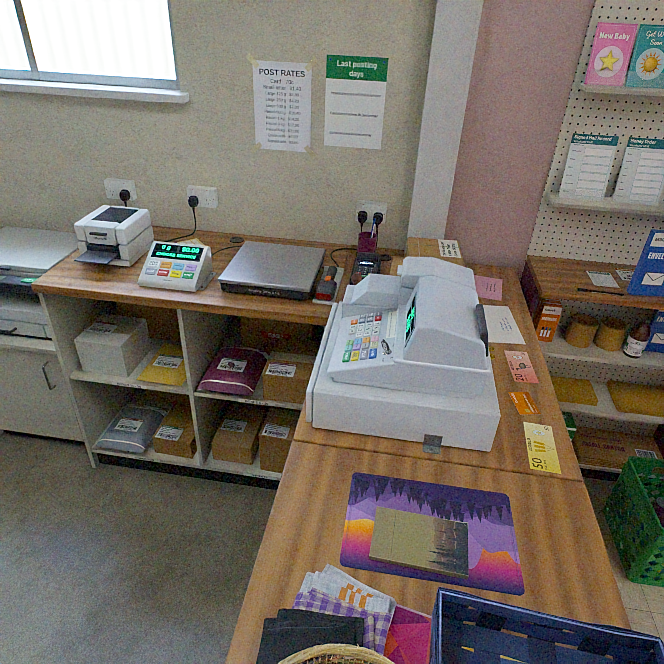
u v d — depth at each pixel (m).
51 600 1.766
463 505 1.036
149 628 1.701
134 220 1.847
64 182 2.153
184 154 2.007
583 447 2.270
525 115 1.746
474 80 1.714
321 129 1.875
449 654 0.798
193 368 1.895
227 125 1.921
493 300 1.750
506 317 1.655
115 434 2.188
